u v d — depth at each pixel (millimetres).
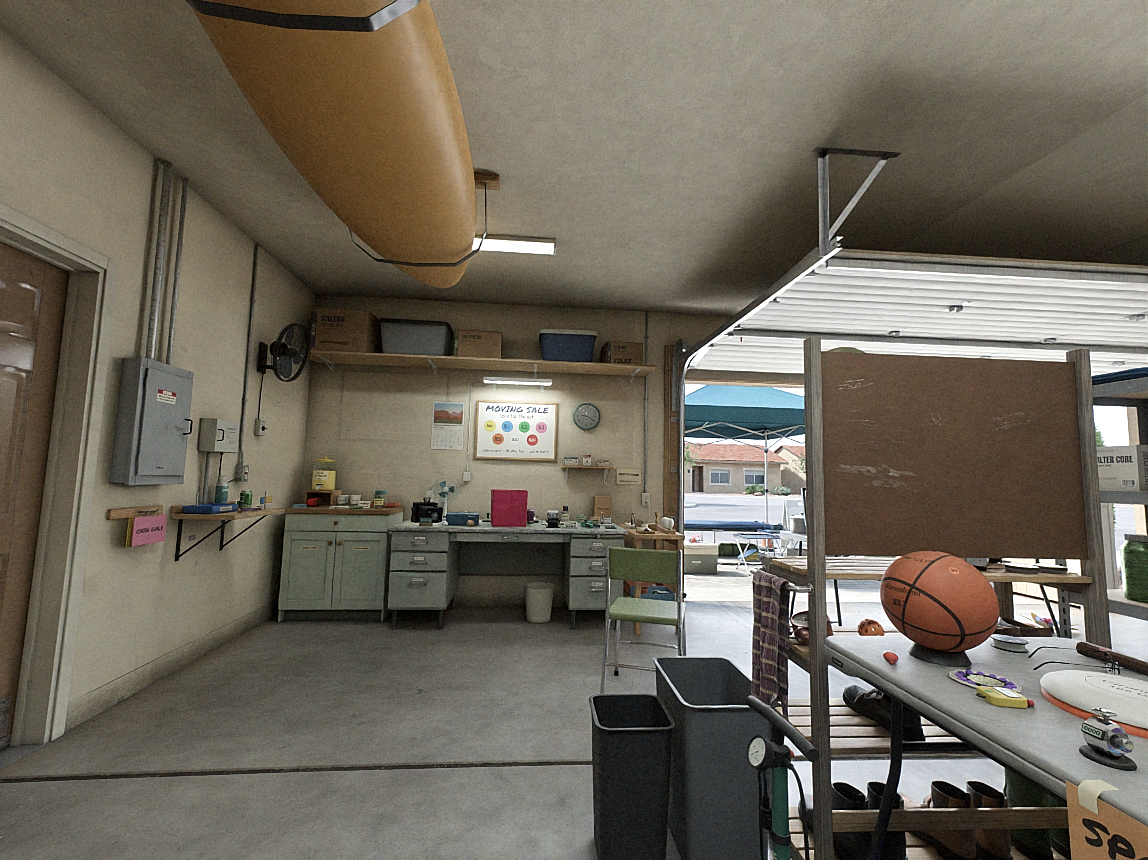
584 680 2892
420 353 4260
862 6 1704
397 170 1853
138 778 1911
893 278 2813
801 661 1527
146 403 2480
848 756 2180
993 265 2640
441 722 2369
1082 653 1295
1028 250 3417
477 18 1778
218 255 3173
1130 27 1774
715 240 3359
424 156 1801
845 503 1499
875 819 1422
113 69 2062
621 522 4620
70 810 1733
